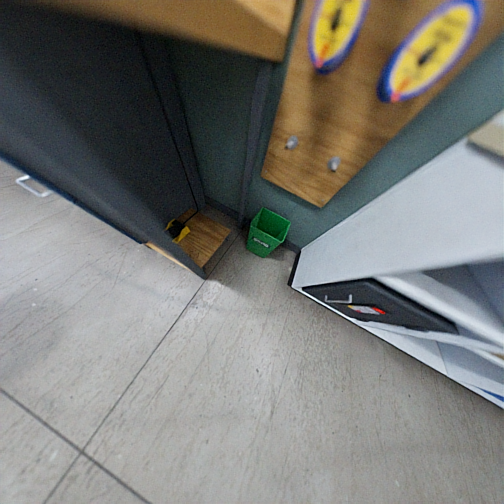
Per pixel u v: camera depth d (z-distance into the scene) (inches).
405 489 21.29
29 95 3.53
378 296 17.45
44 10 9.49
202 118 21.95
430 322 16.43
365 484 20.62
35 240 27.49
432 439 25.40
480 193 9.22
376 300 18.50
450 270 17.79
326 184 20.13
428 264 10.02
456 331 15.95
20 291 23.02
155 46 15.32
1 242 26.00
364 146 14.88
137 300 26.15
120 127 16.07
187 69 17.64
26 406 17.47
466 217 9.25
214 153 26.43
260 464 19.34
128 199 7.10
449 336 17.53
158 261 30.94
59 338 21.23
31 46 9.69
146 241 28.64
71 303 23.72
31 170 12.53
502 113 10.15
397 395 27.88
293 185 22.91
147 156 20.39
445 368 29.26
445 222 10.22
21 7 8.85
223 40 6.97
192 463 18.09
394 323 21.51
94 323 23.05
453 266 18.47
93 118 13.88
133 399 19.76
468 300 15.43
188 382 21.96
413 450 23.95
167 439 18.63
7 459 15.44
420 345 30.77
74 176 4.96
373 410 25.64
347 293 21.05
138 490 16.26
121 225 22.08
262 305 31.14
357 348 31.00
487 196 8.82
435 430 26.24
